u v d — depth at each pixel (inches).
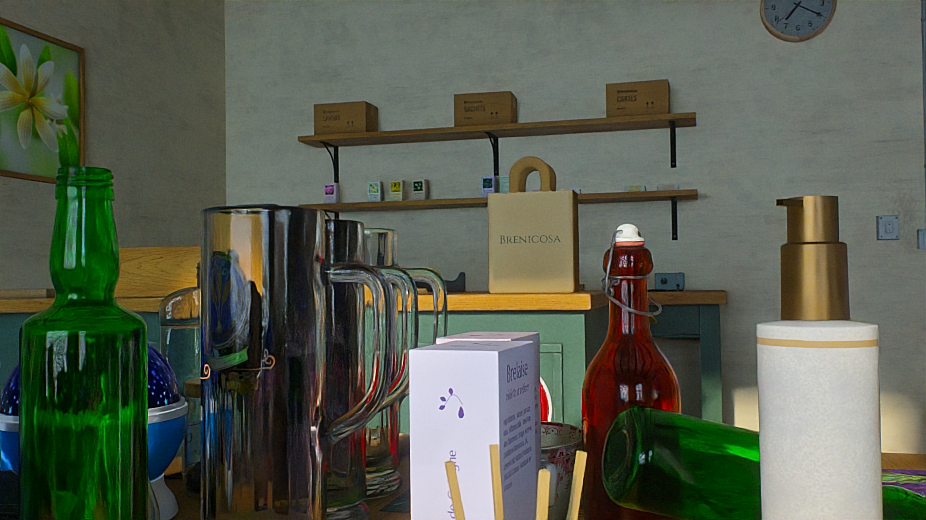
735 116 150.25
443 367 16.74
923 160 142.63
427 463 16.81
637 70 154.67
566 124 149.02
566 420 75.95
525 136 159.64
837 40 146.32
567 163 157.56
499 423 16.39
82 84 134.01
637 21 154.84
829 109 146.42
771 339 16.77
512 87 160.44
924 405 141.91
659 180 153.32
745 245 149.42
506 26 160.96
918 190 142.73
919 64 143.07
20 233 122.24
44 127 126.77
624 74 155.25
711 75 151.41
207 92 169.20
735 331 149.57
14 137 121.24
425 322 79.42
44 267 126.53
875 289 144.08
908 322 142.73
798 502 16.32
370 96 167.60
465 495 16.56
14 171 121.10
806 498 16.23
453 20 163.60
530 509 18.36
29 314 90.42
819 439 16.14
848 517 16.04
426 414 16.84
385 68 166.91
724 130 150.67
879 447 16.47
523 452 17.94
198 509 26.05
